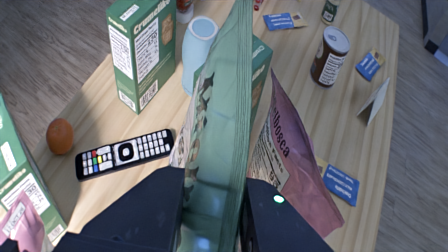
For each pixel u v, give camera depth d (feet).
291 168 1.340
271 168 1.484
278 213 0.438
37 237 1.054
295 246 0.371
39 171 1.795
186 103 2.353
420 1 9.396
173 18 2.102
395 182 5.477
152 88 2.261
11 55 5.763
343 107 2.557
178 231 0.473
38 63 5.744
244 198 0.518
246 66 0.499
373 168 2.291
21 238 0.965
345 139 2.392
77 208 1.841
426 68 7.466
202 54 2.097
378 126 2.514
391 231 4.954
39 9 6.547
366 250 1.949
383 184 2.229
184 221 0.533
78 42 6.145
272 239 0.378
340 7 3.313
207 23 2.146
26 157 1.235
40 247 1.072
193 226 0.514
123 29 1.749
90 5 6.763
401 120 6.310
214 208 0.513
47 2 6.694
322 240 0.389
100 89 2.314
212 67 0.597
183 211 0.534
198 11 2.900
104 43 6.210
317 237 0.394
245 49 0.507
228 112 0.536
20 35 6.074
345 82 2.712
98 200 1.891
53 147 1.890
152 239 0.344
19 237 0.956
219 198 0.517
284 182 1.410
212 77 0.590
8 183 1.193
